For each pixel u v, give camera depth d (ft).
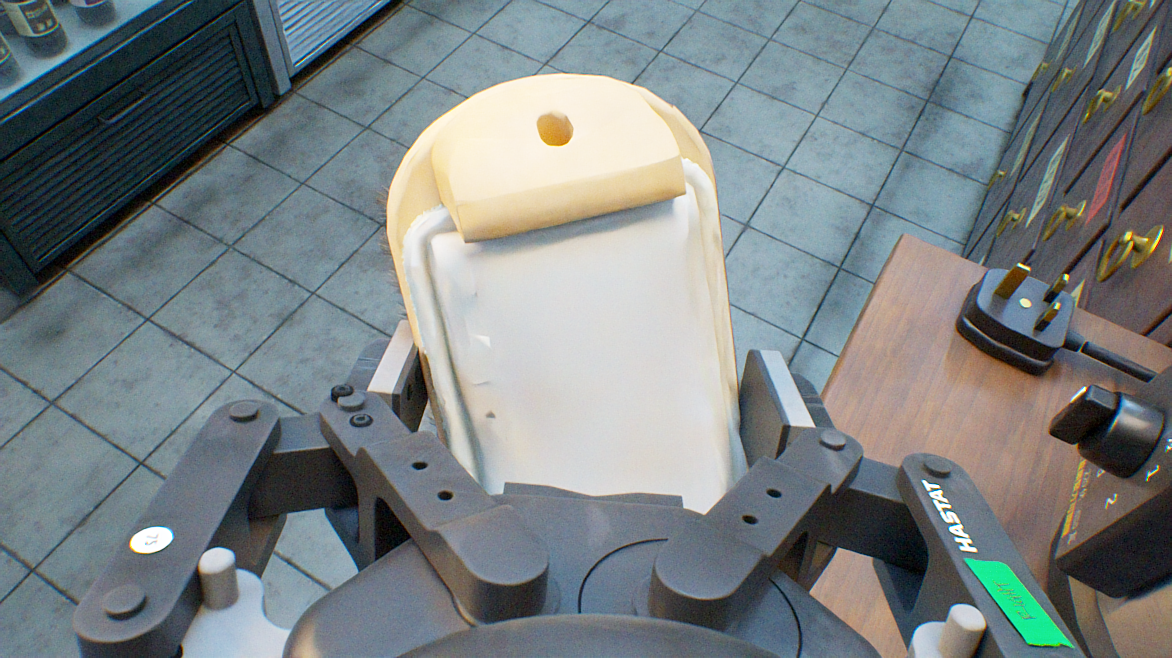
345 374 4.633
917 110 6.261
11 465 4.209
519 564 0.367
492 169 0.528
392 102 5.965
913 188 5.768
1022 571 0.429
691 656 0.253
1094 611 1.102
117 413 4.412
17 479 4.168
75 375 4.529
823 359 4.885
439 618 0.371
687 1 6.904
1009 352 1.447
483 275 0.542
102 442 4.311
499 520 0.393
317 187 5.441
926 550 0.512
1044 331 1.421
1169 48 2.611
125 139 4.805
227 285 4.940
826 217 5.557
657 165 0.538
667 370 0.584
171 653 0.363
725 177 5.721
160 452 4.298
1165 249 1.765
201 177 5.432
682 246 0.570
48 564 3.934
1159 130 2.260
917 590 0.504
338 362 4.676
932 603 0.452
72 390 4.475
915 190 5.758
